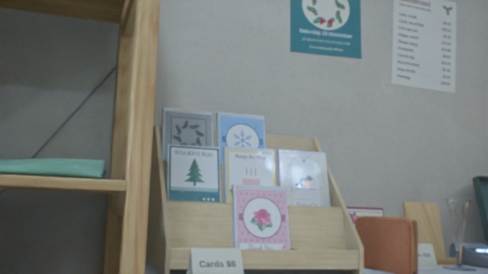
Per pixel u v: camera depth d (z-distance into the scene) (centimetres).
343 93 144.7
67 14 120.9
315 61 143.3
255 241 104.1
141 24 83.5
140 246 79.6
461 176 153.2
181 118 120.0
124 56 121.4
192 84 132.2
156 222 106.9
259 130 124.7
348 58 146.5
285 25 141.8
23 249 116.4
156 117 128.6
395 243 111.3
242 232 103.9
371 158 145.0
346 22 147.5
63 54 123.7
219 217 105.1
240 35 137.6
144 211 80.4
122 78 120.7
